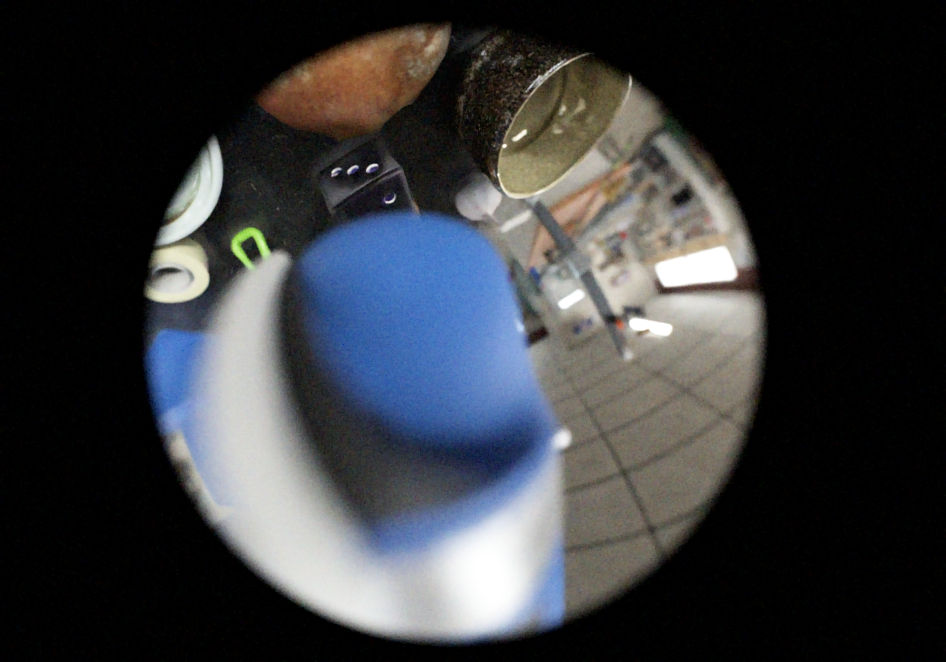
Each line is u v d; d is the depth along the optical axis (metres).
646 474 0.903
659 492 0.697
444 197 0.052
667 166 1.231
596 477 1.244
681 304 2.326
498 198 0.179
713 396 0.845
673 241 2.155
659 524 0.511
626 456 1.203
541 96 0.077
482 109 0.058
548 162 0.119
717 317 1.342
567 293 6.920
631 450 1.214
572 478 1.418
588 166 0.559
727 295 1.342
